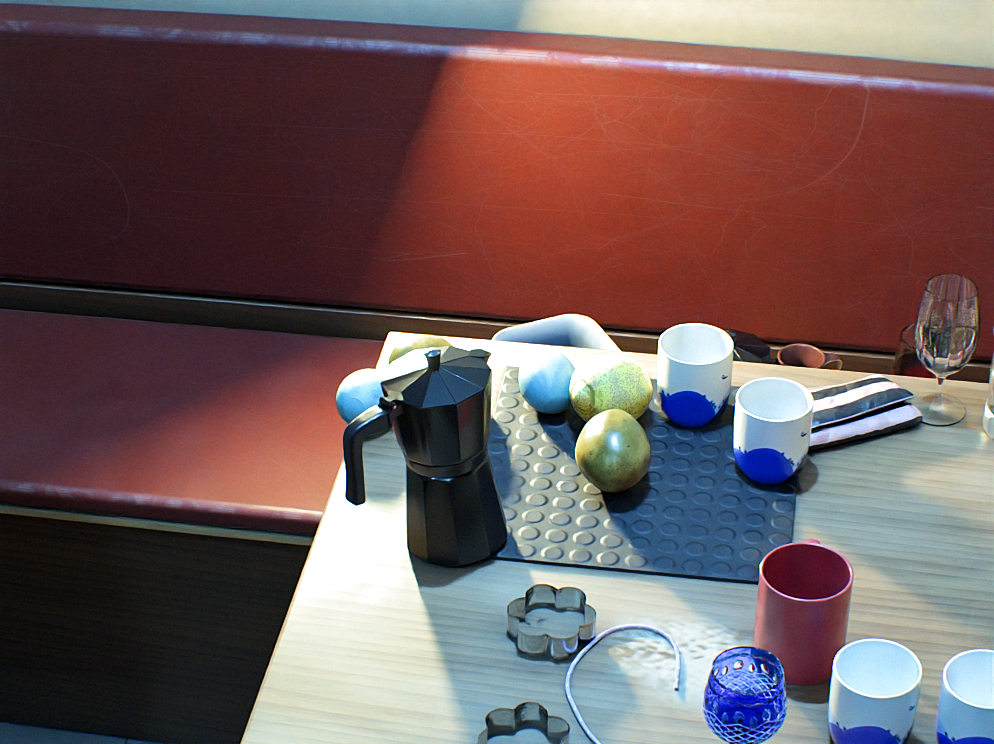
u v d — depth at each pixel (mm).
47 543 2784
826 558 1988
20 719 2972
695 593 2085
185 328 2979
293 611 2067
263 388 2865
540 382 2277
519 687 1982
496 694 1975
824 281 2813
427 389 2023
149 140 2854
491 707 1961
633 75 2695
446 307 2926
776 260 2808
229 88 2793
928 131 2672
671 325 2886
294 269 2930
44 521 2764
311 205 2871
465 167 2804
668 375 2259
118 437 2781
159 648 2854
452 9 2773
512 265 2874
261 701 1968
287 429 2793
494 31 2748
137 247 2949
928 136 2676
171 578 2782
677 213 2793
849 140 2697
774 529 2155
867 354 2868
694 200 2778
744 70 2673
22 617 2863
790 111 2688
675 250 2823
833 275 2806
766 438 2171
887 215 2746
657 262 2837
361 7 2791
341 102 2779
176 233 2927
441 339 2295
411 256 2890
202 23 2775
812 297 2829
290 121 2806
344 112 2787
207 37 2760
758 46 2735
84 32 2782
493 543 2116
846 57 2692
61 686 2923
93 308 3017
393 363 2071
